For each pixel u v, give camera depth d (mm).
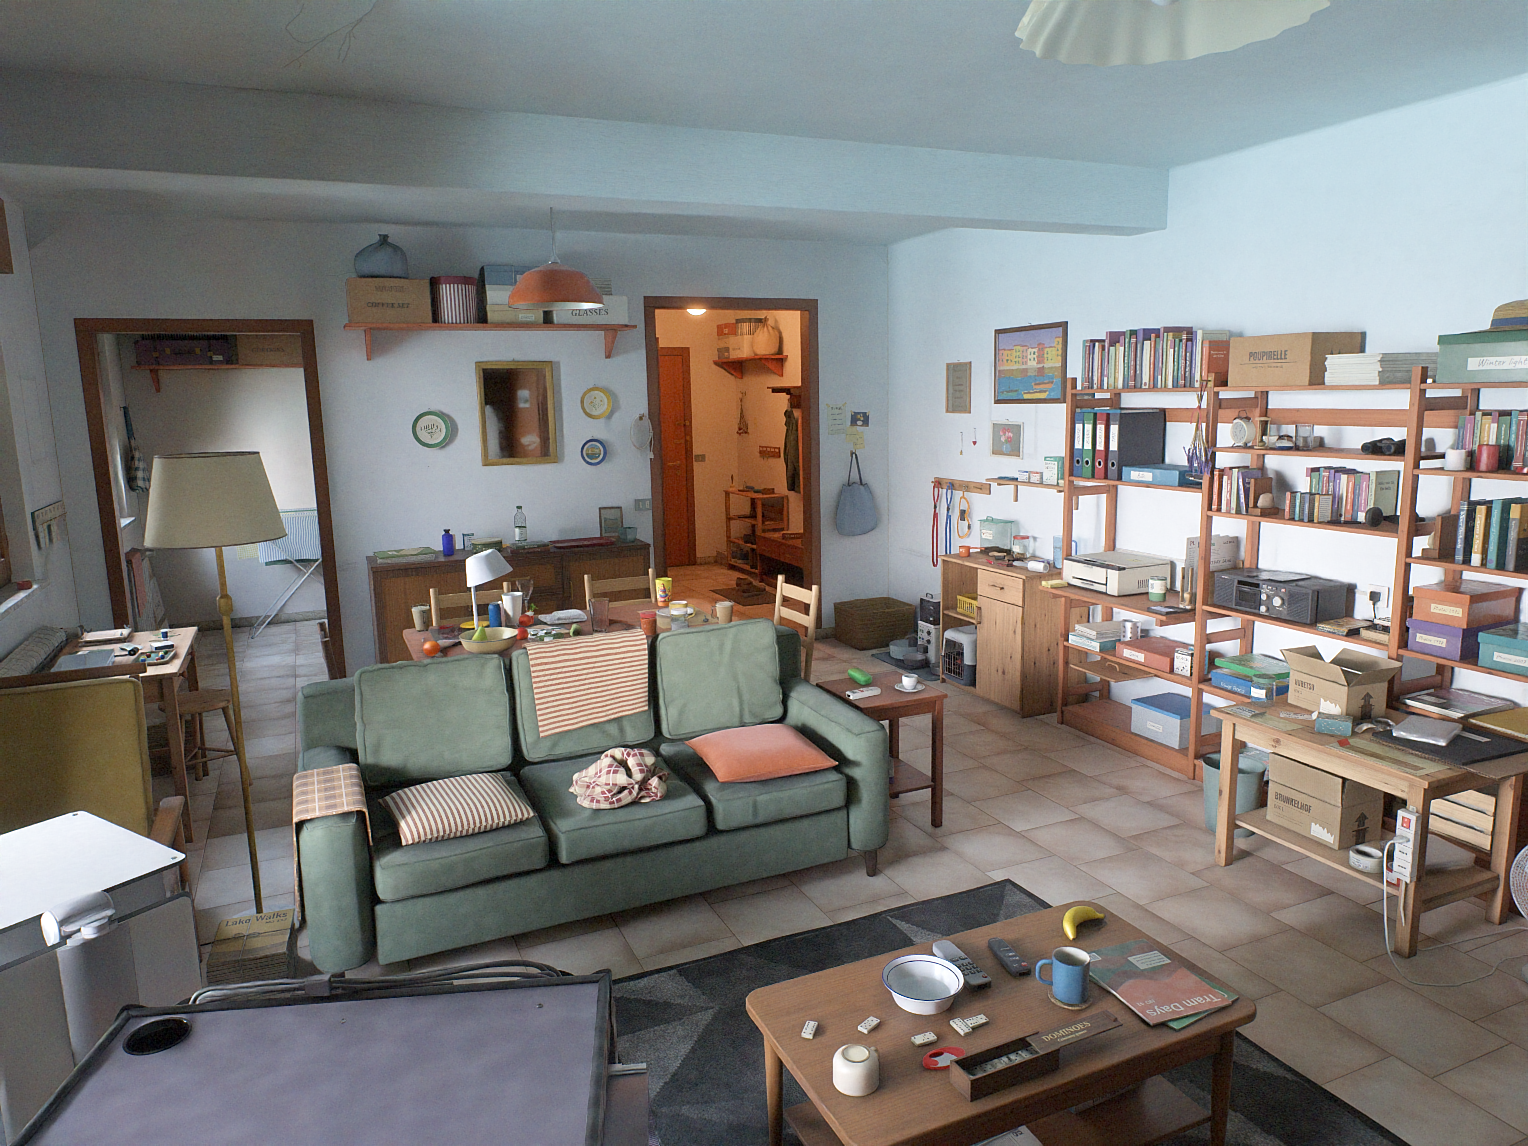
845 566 7318
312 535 7813
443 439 6057
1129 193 4726
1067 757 4886
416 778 3434
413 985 1247
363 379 5848
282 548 7736
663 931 3387
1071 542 5203
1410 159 3778
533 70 3139
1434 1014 2853
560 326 5989
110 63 2988
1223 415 4627
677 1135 2446
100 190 4736
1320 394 4194
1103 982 2281
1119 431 4817
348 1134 990
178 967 1927
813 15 2732
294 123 3321
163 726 5171
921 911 3468
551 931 3403
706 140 3882
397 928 3021
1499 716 3454
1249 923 3353
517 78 3214
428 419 6013
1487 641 3371
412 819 3030
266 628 8081
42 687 2906
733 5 2649
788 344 9316
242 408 7922
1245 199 4437
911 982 2299
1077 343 5464
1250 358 4125
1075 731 5250
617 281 6357
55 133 3071
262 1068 1090
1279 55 3157
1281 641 4469
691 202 3900
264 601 8185
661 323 10099
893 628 7037
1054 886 3631
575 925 3438
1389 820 3730
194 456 3052
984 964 2384
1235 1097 2533
